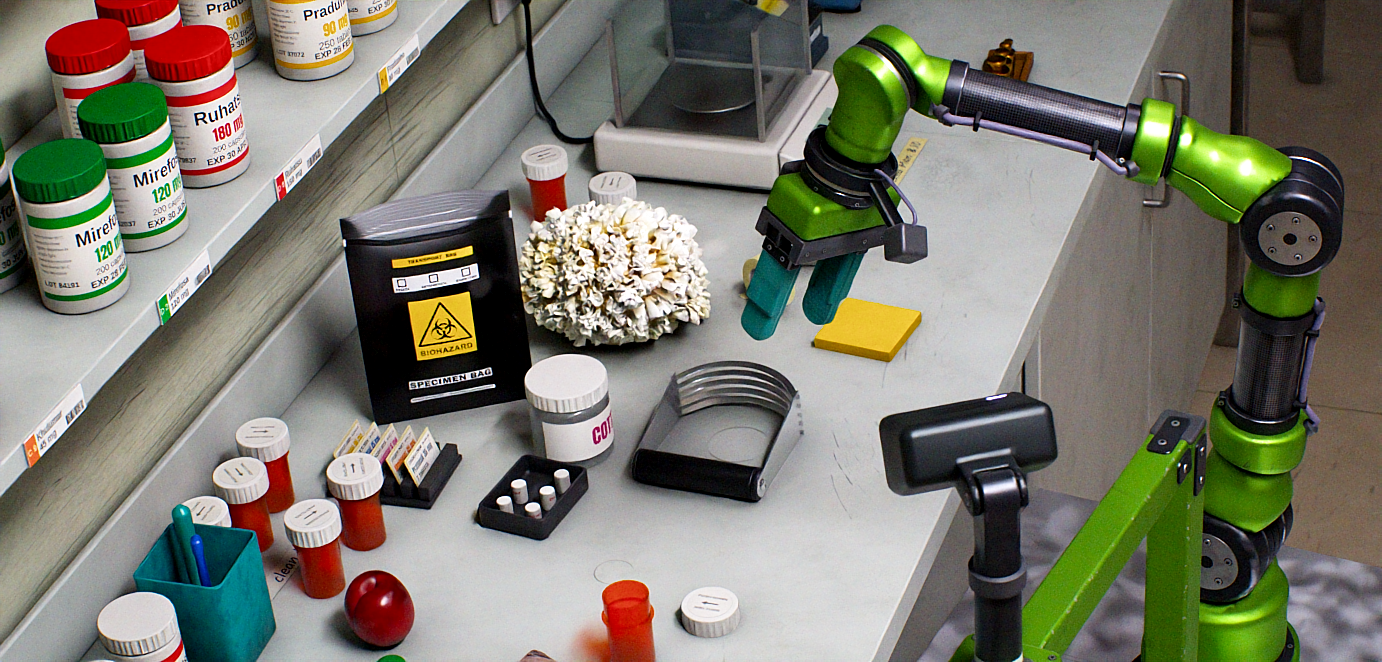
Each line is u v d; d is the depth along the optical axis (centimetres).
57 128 195.7
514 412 237.2
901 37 184.5
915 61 184.2
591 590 213.8
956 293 248.8
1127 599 232.2
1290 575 233.0
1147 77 290.2
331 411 239.7
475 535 221.6
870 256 255.8
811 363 240.3
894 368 238.5
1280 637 206.0
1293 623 227.2
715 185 270.5
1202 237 357.6
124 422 215.4
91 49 182.8
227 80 182.4
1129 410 316.1
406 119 259.6
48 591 205.6
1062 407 275.1
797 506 221.6
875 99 184.8
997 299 247.3
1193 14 329.2
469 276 229.4
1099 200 281.4
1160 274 326.5
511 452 231.8
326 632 211.6
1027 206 261.9
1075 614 159.4
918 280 251.3
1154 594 180.5
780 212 190.1
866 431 230.3
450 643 209.2
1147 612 181.6
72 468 208.4
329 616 213.4
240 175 186.4
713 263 257.0
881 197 187.3
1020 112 183.6
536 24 287.4
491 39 276.6
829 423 231.8
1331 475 370.0
